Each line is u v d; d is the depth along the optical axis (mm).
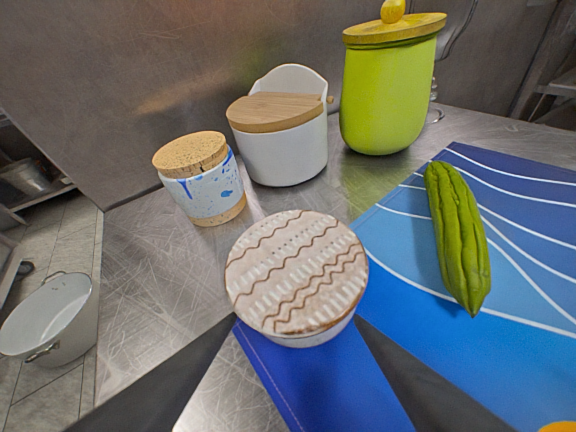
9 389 1059
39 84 258
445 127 363
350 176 314
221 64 338
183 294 224
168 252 268
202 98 349
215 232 279
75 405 967
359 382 152
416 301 182
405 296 186
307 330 124
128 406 67
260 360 171
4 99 251
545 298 168
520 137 312
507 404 133
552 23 764
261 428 144
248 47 345
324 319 127
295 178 304
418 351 158
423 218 240
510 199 239
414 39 230
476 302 155
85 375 1047
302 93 297
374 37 234
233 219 291
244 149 295
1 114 1619
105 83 285
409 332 167
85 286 1330
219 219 281
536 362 144
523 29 695
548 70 947
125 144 330
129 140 330
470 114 379
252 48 348
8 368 1132
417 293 186
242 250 170
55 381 1050
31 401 1007
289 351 172
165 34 290
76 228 1894
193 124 362
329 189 301
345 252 154
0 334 1048
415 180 284
